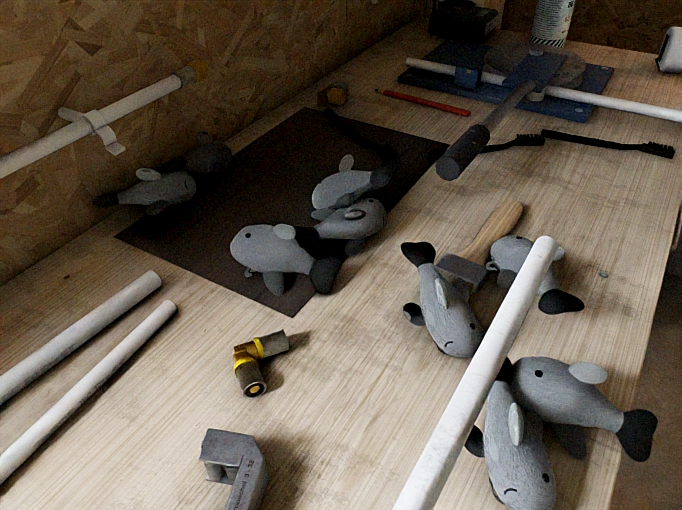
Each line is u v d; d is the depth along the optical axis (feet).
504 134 2.657
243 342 1.677
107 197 2.049
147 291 1.811
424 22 3.963
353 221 1.924
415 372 1.579
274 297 1.819
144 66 2.118
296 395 1.526
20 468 1.374
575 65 2.988
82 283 1.895
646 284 1.840
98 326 1.690
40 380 1.581
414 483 0.816
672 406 4.871
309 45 3.017
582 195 2.248
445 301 1.523
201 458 1.273
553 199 2.230
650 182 2.312
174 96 2.299
